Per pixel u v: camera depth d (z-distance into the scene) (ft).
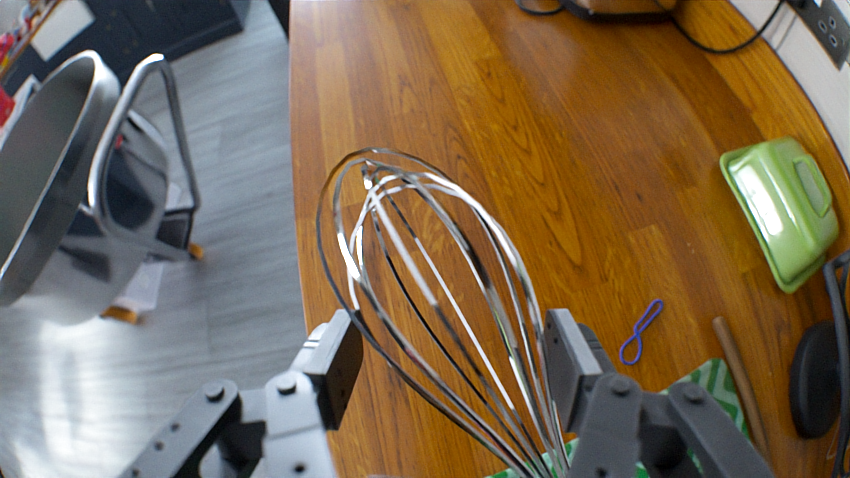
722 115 1.204
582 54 1.368
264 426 0.251
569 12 1.494
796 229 0.796
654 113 1.223
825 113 0.755
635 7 1.302
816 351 0.711
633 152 1.160
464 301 1.016
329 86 1.396
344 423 0.911
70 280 2.191
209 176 5.049
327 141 1.281
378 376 0.955
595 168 1.146
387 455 0.870
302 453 0.186
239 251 4.496
